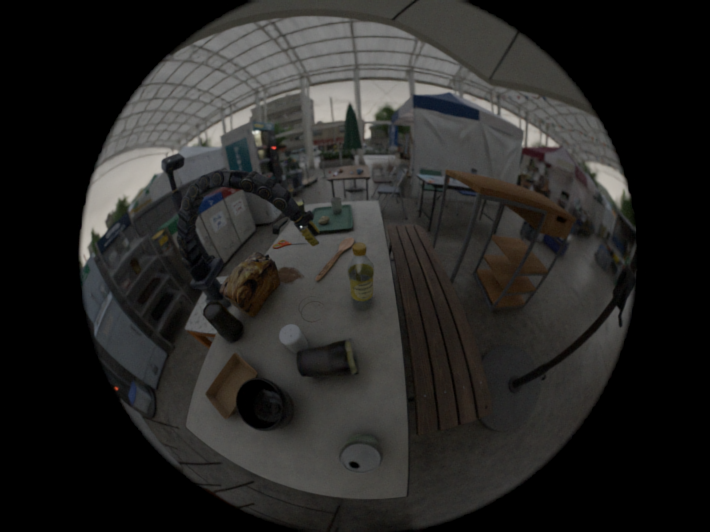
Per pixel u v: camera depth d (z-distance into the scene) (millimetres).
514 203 579
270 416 220
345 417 247
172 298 975
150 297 667
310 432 214
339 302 505
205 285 507
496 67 475
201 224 1361
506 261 1235
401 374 321
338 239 802
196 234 524
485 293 1250
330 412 256
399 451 173
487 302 1181
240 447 138
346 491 91
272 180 406
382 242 761
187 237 395
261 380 248
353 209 1107
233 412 205
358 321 448
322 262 667
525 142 6075
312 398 281
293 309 486
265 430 158
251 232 2384
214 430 147
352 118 2906
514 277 860
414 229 1428
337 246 754
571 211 2357
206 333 505
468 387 438
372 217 986
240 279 408
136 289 690
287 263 674
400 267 1039
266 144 2182
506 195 569
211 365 301
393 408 258
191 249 450
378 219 960
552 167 3654
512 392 506
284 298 522
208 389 221
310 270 631
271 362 345
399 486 95
